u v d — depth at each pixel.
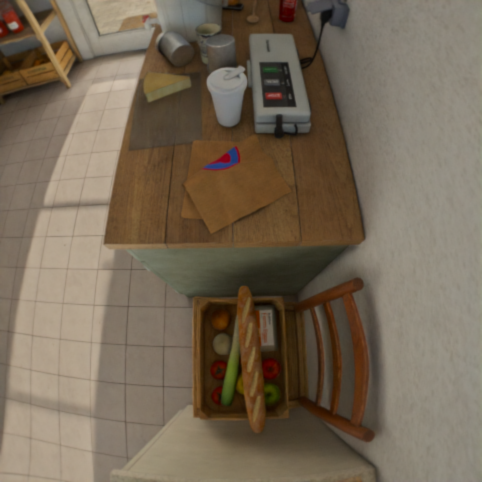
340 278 0.840
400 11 0.396
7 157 1.833
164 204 0.676
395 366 0.497
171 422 0.971
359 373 0.584
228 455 0.660
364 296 0.665
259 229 0.654
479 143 0.285
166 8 0.773
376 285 0.602
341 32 0.693
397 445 0.439
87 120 1.930
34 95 2.079
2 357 1.322
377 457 0.507
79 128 1.903
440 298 0.378
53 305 1.452
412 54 0.396
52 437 1.181
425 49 0.357
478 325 0.291
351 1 0.587
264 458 0.634
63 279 1.507
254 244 0.658
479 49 0.252
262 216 0.666
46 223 1.632
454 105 0.321
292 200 0.681
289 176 0.705
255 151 0.714
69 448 1.167
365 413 0.607
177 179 0.700
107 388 1.305
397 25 0.418
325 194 0.687
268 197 0.682
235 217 0.656
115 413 1.260
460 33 0.275
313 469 0.542
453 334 0.340
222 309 0.973
